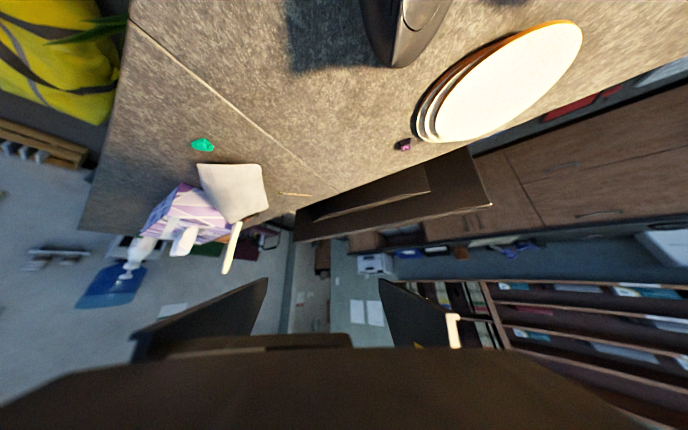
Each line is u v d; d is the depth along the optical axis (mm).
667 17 164
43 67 886
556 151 1383
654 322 1083
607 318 1291
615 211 1131
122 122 231
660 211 1092
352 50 159
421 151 274
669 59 190
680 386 1031
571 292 1387
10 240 1498
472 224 1516
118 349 1715
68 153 1596
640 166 1176
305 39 152
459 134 224
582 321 1330
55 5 768
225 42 156
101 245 1754
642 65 191
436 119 203
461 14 144
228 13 142
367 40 153
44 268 1552
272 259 3214
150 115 220
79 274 1645
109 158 292
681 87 1223
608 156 1248
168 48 162
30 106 1367
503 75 167
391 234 2221
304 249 3990
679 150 1139
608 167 1231
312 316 3723
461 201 319
